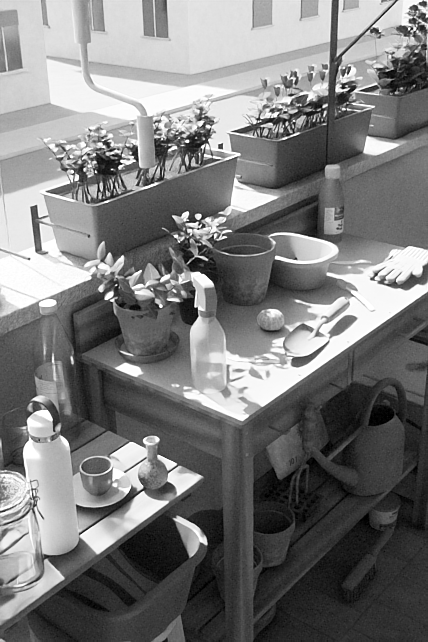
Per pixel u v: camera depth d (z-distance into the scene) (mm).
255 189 2386
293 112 2384
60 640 1673
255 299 2065
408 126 2873
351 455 2367
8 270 1898
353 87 2545
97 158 1913
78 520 1541
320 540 2247
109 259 1815
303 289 2139
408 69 2843
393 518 2613
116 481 1625
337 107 2640
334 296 2107
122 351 1827
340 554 2540
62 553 1460
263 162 2359
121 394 1865
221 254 2010
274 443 2430
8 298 1765
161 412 1800
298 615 2328
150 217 2001
